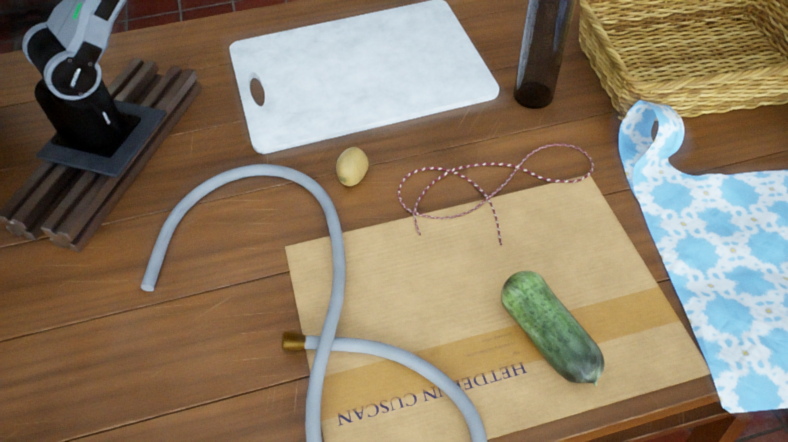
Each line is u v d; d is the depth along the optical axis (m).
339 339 0.694
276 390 0.680
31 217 0.793
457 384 0.675
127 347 0.716
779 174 0.842
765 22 1.017
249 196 0.847
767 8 1.010
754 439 1.368
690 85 0.841
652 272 0.759
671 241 0.777
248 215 0.827
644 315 0.720
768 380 0.672
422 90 0.951
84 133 0.820
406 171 0.867
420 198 0.833
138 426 0.660
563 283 0.748
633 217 0.810
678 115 0.852
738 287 0.734
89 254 0.795
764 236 0.776
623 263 0.763
